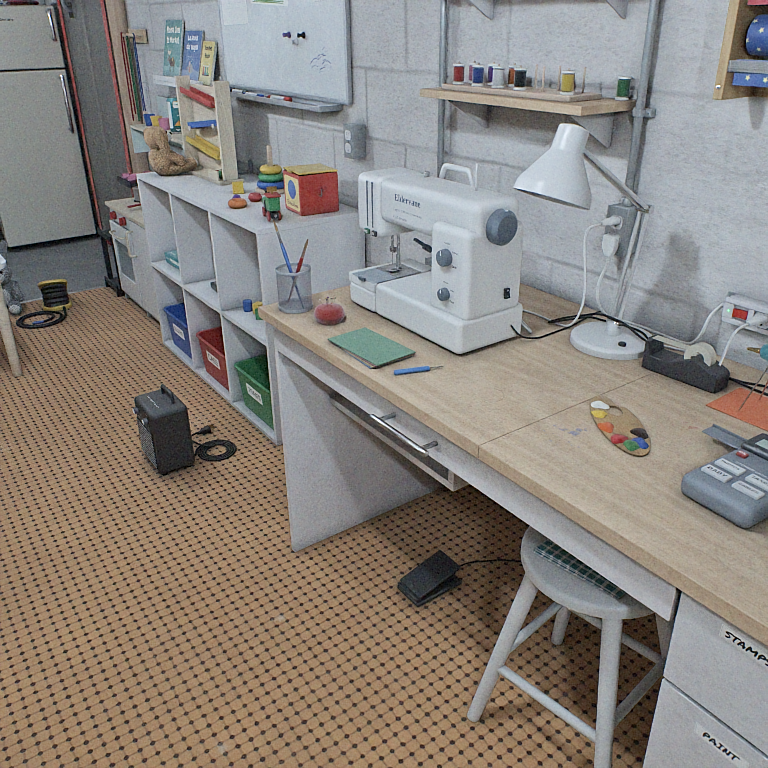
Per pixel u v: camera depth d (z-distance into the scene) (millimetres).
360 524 2172
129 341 3417
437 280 1470
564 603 1273
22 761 1488
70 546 2093
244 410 2775
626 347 1462
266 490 2332
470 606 1867
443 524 2169
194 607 1872
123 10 3729
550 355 1476
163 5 3330
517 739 1523
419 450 1279
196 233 2890
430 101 2025
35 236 4785
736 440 1132
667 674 995
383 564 2013
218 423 2720
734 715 920
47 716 1584
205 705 1605
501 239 1380
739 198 1386
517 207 1411
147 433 2367
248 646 1755
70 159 4742
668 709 1012
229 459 2498
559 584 1292
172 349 3292
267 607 1870
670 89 1441
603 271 1601
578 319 1648
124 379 3058
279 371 1810
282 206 2500
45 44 4432
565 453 1146
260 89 2759
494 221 1362
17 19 4305
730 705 921
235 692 1636
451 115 1972
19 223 4702
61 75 4488
